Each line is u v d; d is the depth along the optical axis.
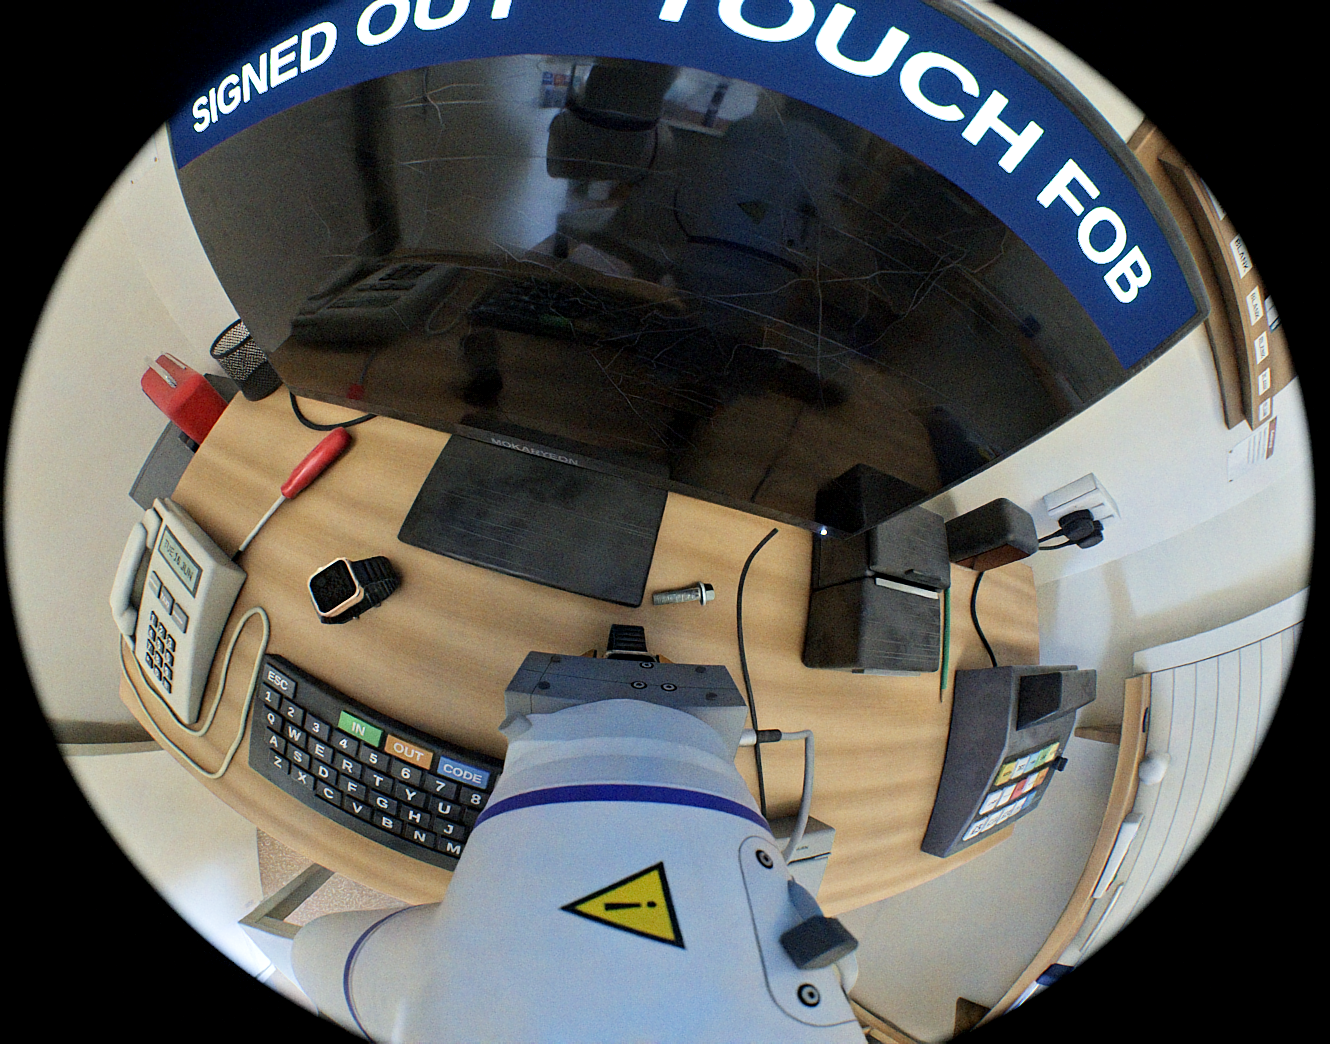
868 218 0.070
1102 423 0.199
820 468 0.195
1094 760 0.258
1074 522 0.289
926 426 0.143
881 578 0.286
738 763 0.266
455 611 0.268
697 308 0.119
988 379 0.107
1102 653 0.367
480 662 0.257
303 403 0.298
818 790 0.264
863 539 0.294
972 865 0.341
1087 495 0.263
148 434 0.251
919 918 0.319
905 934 0.299
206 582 0.160
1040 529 0.403
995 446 0.138
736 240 0.090
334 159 0.051
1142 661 0.246
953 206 0.055
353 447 0.298
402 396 0.199
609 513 0.325
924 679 0.342
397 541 0.277
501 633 0.271
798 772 0.270
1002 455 0.142
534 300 0.124
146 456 0.257
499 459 0.320
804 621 0.338
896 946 0.279
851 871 0.221
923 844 0.238
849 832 0.245
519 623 0.278
